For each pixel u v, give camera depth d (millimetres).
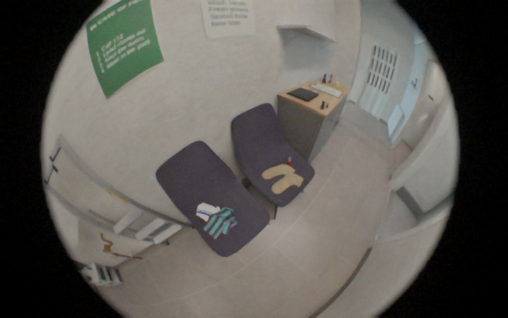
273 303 468
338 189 1162
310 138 895
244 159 888
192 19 259
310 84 1028
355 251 639
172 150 583
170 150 574
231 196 814
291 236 938
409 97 731
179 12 201
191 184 708
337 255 688
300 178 838
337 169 1333
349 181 1192
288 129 1043
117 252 423
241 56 531
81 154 165
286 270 714
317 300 384
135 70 251
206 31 334
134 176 463
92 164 233
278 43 601
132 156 418
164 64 328
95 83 133
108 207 350
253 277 700
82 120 137
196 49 374
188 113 541
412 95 606
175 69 374
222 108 665
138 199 531
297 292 520
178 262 769
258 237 974
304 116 823
